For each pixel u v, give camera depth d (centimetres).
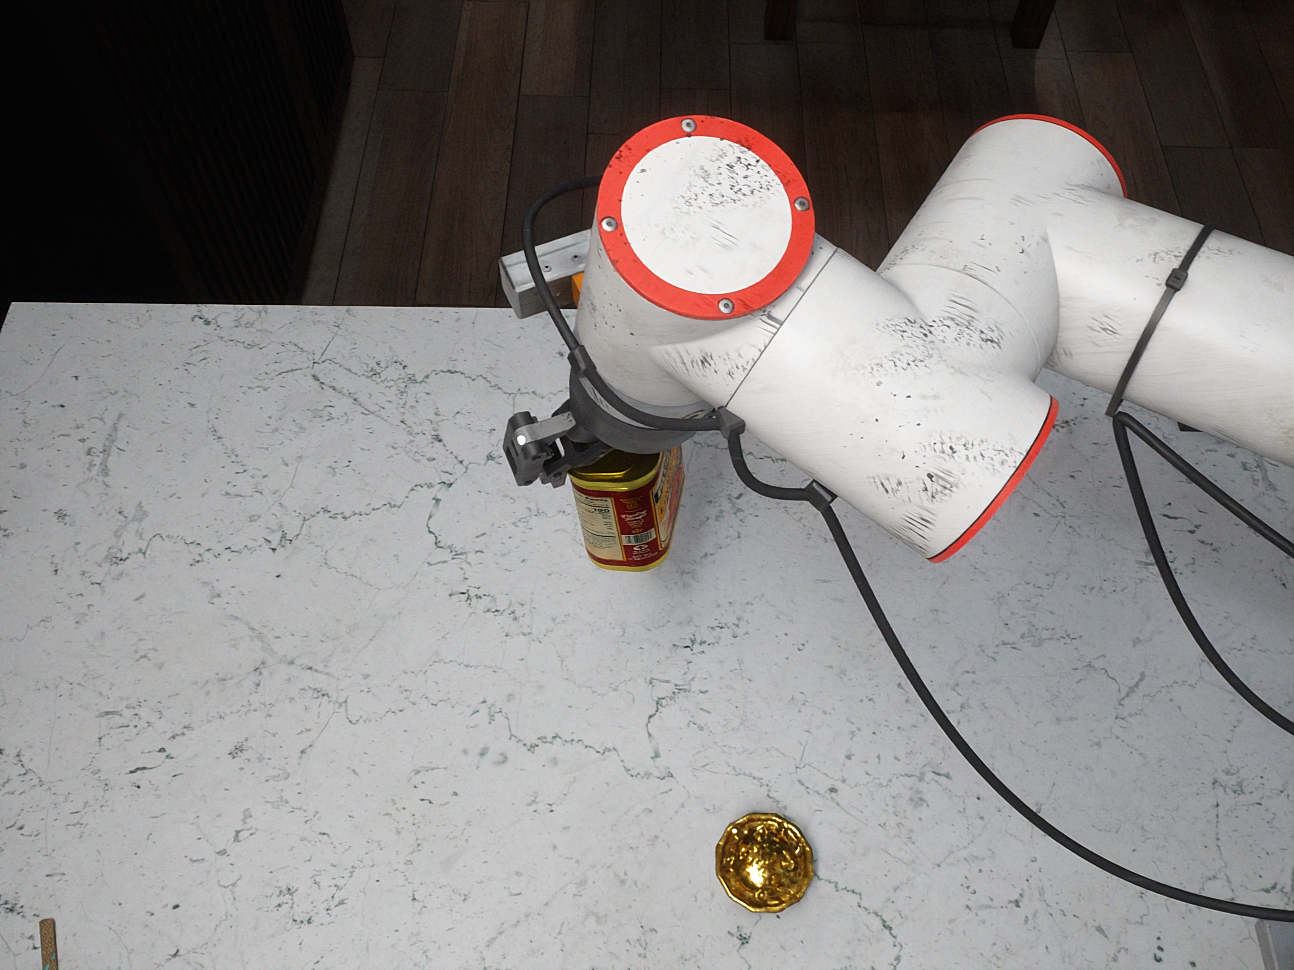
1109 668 99.4
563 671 98.3
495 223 225.6
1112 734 96.4
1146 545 105.9
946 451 41.1
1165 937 88.0
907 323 41.9
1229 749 95.9
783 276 40.8
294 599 101.2
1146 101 248.5
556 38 254.9
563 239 59.7
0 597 100.7
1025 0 248.3
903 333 41.6
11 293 156.0
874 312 41.6
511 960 86.2
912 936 87.7
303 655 98.5
